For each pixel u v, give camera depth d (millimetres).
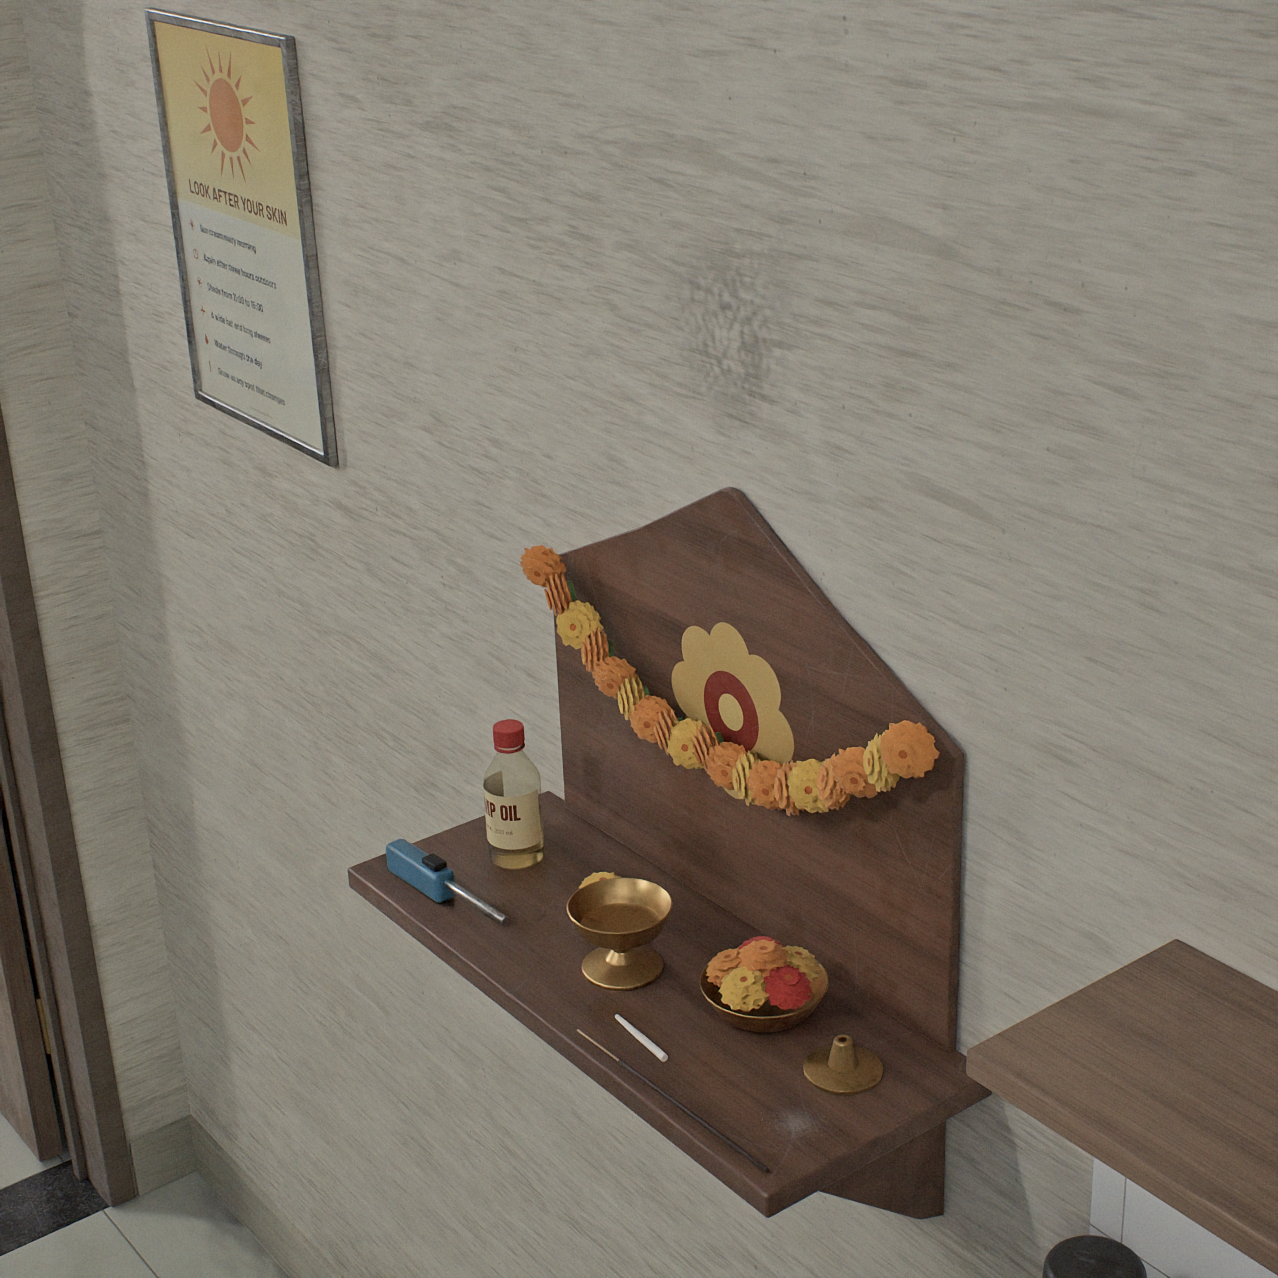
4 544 2798
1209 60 1206
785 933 1784
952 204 1403
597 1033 1690
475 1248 2532
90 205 2597
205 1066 3164
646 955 1773
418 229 1974
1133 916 1453
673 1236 2120
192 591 2679
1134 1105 1258
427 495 2105
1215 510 1294
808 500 1615
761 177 1554
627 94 1657
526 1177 2361
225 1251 3141
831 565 1614
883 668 1587
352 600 2310
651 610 1812
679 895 1876
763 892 1793
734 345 1636
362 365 2139
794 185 1526
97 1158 3230
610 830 1973
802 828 1721
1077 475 1380
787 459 1622
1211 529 1301
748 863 1800
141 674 2915
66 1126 3279
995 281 1391
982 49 1343
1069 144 1307
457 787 2230
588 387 1817
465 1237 2548
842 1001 1717
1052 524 1411
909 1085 1612
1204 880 1389
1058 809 1484
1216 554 1303
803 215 1528
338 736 2440
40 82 2617
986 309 1405
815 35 1465
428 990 2435
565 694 1970
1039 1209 1628
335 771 2475
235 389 2388
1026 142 1335
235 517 2504
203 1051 3152
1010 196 1359
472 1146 2457
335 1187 2860
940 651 1539
